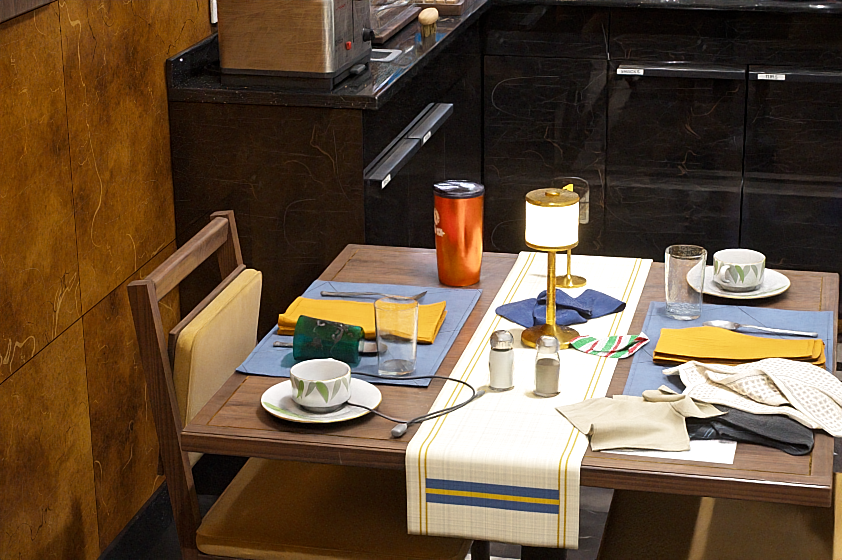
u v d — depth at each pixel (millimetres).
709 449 2452
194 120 3790
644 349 2809
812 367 2618
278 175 3787
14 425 3162
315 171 3765
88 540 3521
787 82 4779
